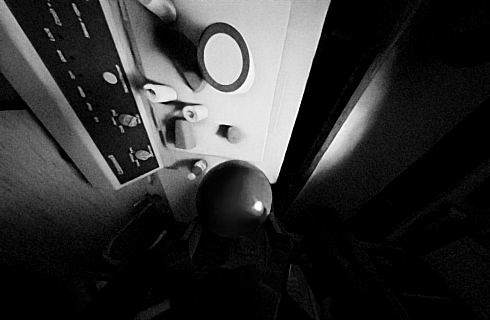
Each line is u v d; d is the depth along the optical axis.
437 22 0.292
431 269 0.943
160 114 0.417
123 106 0.375
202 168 0.494
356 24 0.890
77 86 0.289
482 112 1.145
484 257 0.745
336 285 0.068
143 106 0.424
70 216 0.431
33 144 0.340
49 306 0.412
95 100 0.321
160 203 0.798
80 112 0.304
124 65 0.353
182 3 0.279
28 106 0.294
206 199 0.105
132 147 0.427
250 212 0.105
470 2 0.258
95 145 0.344
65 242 0.428
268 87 0.358
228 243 1.206
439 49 0.317
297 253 0.097
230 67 0.221
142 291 0.077
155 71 0.352
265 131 0.429
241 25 0.293
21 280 0.351
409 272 1.037
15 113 0.308
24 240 0.347
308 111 1.220
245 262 1.090
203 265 1.032
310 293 0.971
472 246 0.788
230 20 0.289
